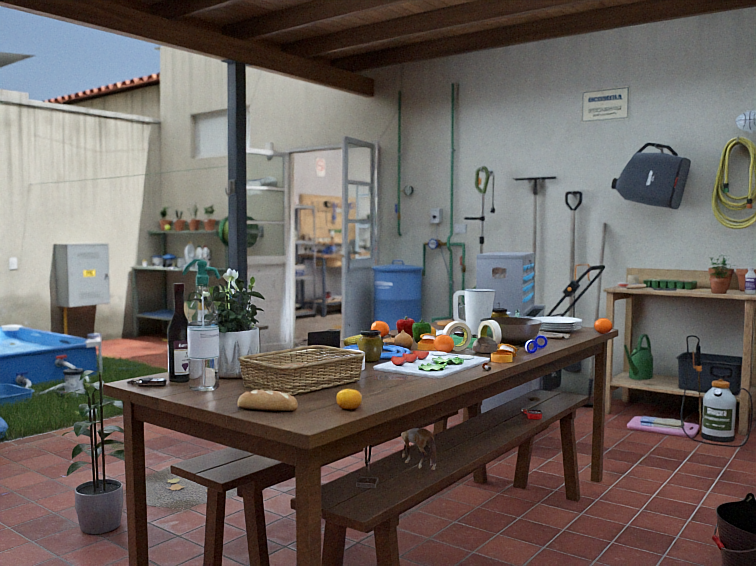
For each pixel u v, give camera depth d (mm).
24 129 6818
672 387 4419
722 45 4454
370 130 6245
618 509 2991
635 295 4906
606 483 3310
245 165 5004
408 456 2260
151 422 2003
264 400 1747
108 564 2468
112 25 4102
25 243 6892
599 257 5048
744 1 4057
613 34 4881
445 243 5779
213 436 1834
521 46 5313
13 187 6764
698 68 4554
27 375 5242
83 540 2656
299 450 1631
